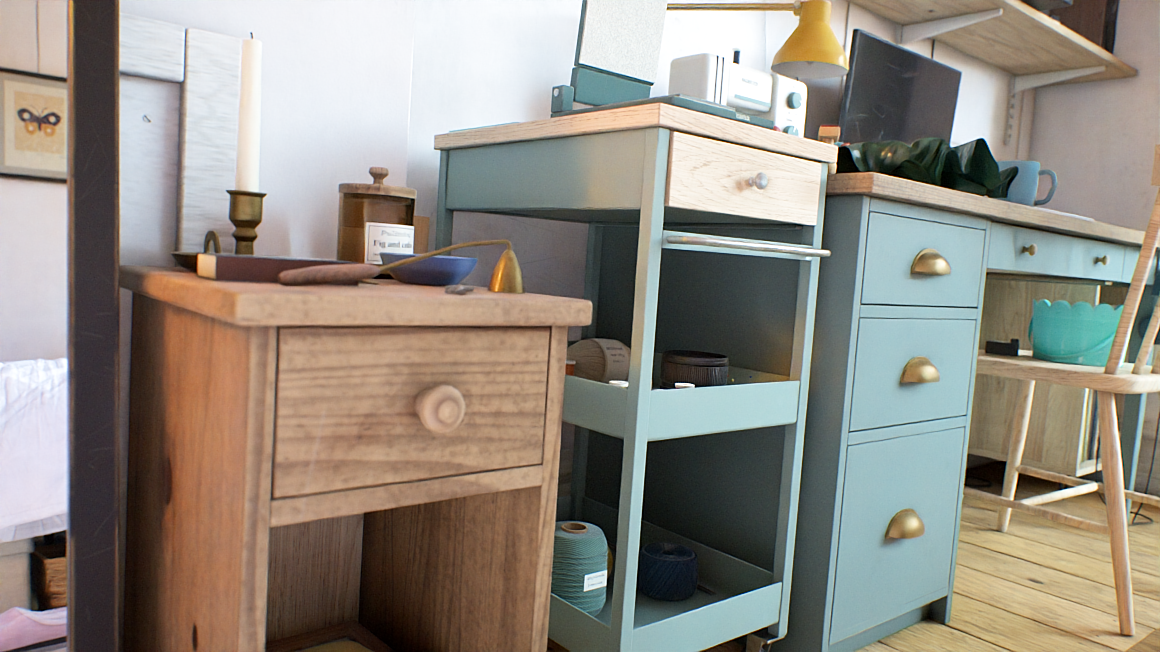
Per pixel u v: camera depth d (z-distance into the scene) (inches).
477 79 56.41
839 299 46.99
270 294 21.30
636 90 47.25
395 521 36.48
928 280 51.35
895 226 48.29
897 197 46.41
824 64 58.07
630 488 38.23
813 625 48.23
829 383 47.47
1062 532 81.49
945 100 84.49
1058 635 57.04
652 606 47.75
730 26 71.88
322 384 22.99
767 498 50.77
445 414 24.17
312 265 26.31
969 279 54.78
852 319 46.41
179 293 24.65
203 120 33.45
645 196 37.54
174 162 33.43
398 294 24.15
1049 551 75.30
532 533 28.79
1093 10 99.04
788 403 45.36
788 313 49.63
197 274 26.55
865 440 48.55
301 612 37.44
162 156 33.13
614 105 40.74
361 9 38.14
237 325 22.41
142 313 30.65
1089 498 95.81
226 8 34.46
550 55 60.06
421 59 53.61
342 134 38.16
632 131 38.43
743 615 44.69
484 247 58.12
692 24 68.92
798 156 43.63
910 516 51.90
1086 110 106.54
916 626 56.93
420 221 45.60
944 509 55.81
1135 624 59.86
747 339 51.98
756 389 43.44
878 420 49.25
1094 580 68.47
